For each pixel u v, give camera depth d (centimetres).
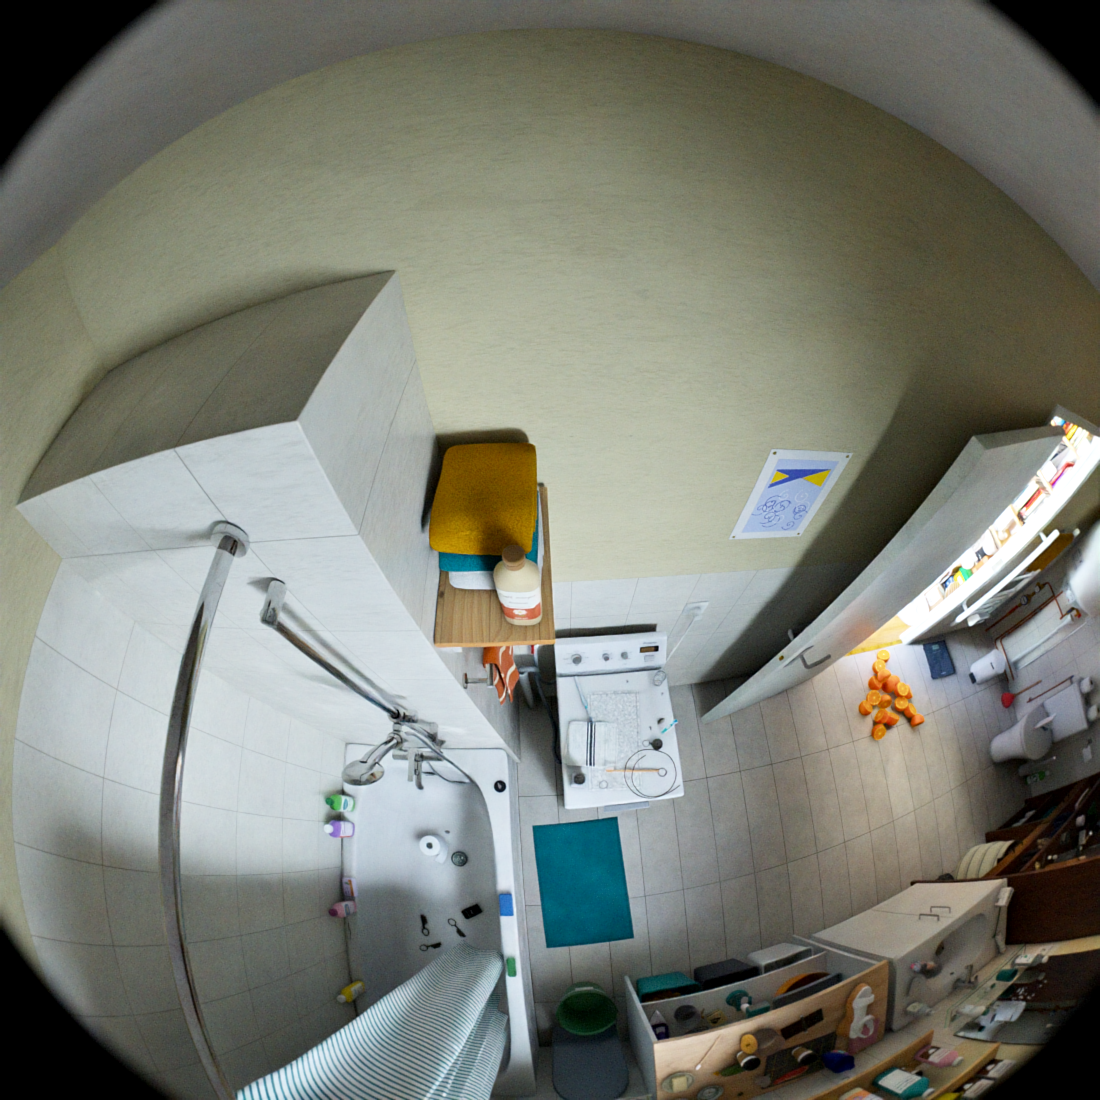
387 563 51.6
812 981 102.6
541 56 27.2
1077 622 149.5
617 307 60.0
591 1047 99.3
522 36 24.3
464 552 65.9
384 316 48.1
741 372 70.7
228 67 9.7
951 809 170.6
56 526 32.5
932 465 92.2
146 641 62.3
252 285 46.4
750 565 127.9
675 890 167.0
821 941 125.8
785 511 105.8
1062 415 69.7
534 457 73.2
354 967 98.0
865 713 211.6
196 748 71.9
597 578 126.7
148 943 26.2
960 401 72.8
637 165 41.1
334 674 62.3
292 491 36.5
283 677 83.7
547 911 160.2
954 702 214.5
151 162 20.6
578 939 151.3
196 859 56.7
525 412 76.1
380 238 46.2
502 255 51.6
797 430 82.6
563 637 161.3
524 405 74.8
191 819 61.2
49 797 21.8
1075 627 151.1
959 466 59.8
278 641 66.2
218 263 41.1
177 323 46.3
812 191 41.5
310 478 35.5
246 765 90.7
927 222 40.5
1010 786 167.5
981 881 94.0
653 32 23.2
